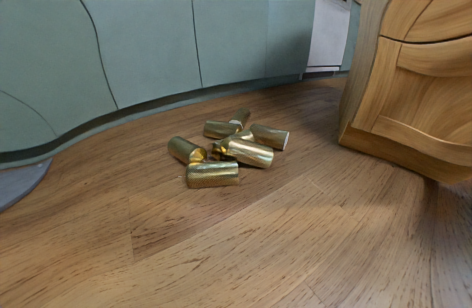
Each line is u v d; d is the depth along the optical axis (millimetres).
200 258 264
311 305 191
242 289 222
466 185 336
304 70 1119
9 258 219
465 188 327
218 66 774
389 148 435
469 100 220
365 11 395
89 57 421
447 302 167
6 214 291
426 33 200
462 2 180
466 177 312
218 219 328
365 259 236
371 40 323
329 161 467
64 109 451
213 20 622
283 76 1128
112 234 286
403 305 162
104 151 539
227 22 658
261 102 875
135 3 399
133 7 407
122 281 209
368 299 174
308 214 330
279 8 726
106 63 488
